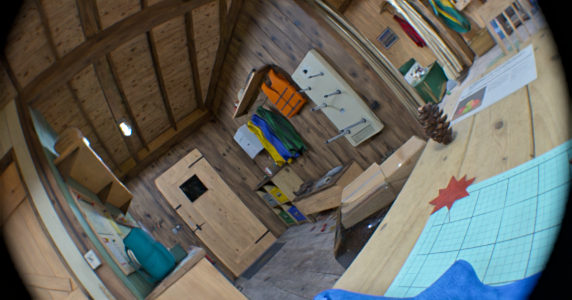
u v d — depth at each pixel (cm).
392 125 224.1
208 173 437.3
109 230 156.1
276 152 364.3
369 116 228.0
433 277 22.6
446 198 33.2
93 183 183.4
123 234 194.7
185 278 126.0
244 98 334.1
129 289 102.2
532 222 14.9
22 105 104.7
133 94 336.7
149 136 413.9
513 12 227.6
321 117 285.6
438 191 37.4
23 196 94.7
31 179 96.6
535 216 14.9
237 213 430.1
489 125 36.8
